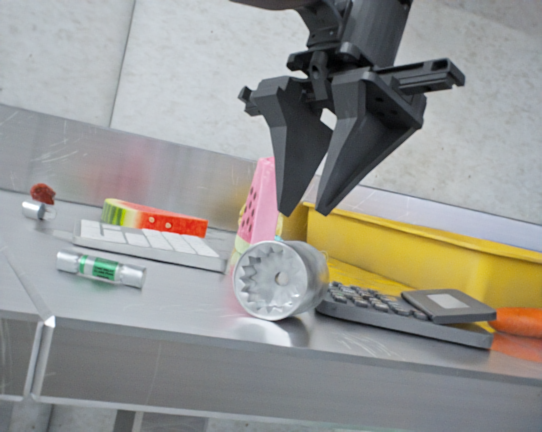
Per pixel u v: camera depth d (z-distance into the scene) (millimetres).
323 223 1095
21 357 379
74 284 479
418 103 525
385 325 561
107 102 1075
